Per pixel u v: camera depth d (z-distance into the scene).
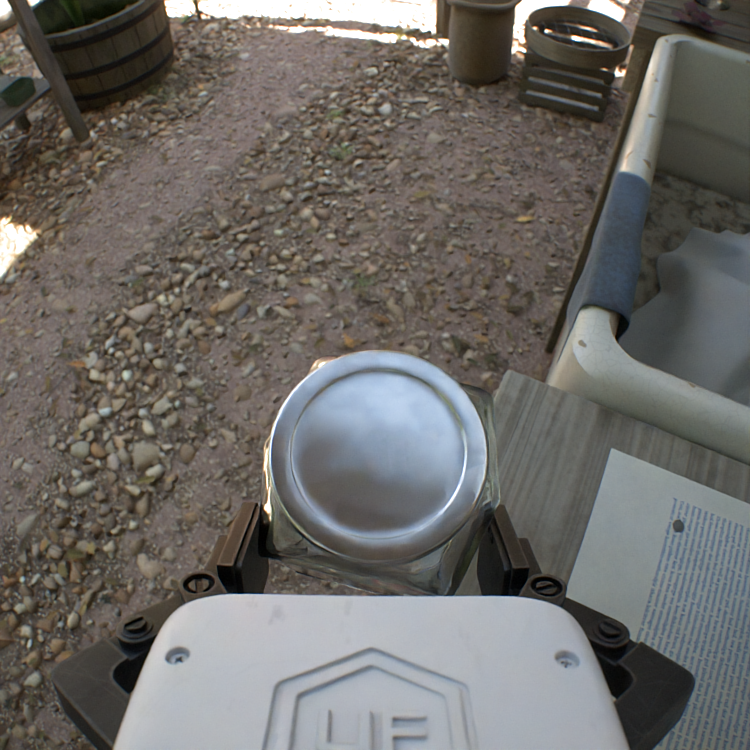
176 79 2.262
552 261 1.575
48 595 1.155
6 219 1.807
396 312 1.497
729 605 0.298
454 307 1.495
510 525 0.177
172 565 1.183
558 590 0.151
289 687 0.099
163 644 0.110
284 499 0.158
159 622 0.141
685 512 0.330
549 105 1.954
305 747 0.087
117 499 1.277
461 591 0.317
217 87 2.158
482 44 1.899
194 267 1.639
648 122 0.502
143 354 1.494
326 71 2.176
